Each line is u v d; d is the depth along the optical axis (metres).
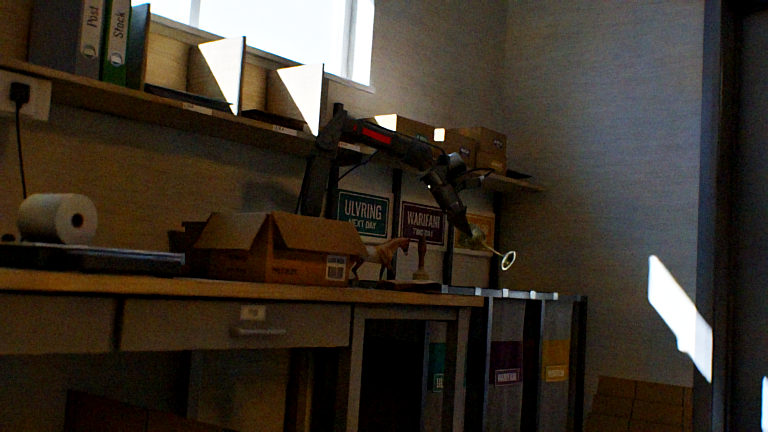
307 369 2.666
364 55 3.032
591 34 3.446
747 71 3.177
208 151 2.455
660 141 3.206
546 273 3.461
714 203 3.037
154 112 2.115
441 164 2.210
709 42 3.108
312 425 2.744
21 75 1.753
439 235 3.279
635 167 3.260
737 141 3.173
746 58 3.184
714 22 3.104
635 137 3.273
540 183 3.525
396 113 3.126
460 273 3.436
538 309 3.026
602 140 3.363
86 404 1.974
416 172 3.121
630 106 3.301
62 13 1.904
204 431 1.685
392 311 2.068
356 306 1.955
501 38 3.692
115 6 1.920
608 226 3.306
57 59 1.896
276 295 1.708
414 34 3.214
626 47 3.339
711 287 3.012
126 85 2.005
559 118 3.500
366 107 2.996
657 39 3.258
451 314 2.260
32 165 2.045
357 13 3.078
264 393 2.615
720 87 3.079
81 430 1.975
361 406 2.648
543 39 3.592
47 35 1.937
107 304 1.448
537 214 3.519
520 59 3.656
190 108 2.063
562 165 3.467
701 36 3.146
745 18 3.203
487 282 3.590
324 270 1.916
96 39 1.883
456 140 3.018
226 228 1.849
